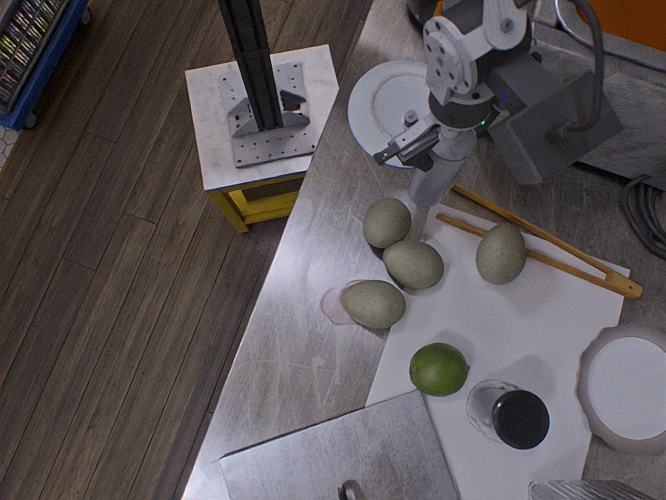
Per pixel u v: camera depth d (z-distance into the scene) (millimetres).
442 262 564
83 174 1579
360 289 552
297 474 545
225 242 1537
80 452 1405
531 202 626
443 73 330
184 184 1575
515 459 559
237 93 1118
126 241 1535
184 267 1520
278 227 1549
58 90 1639
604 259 612
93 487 1386
